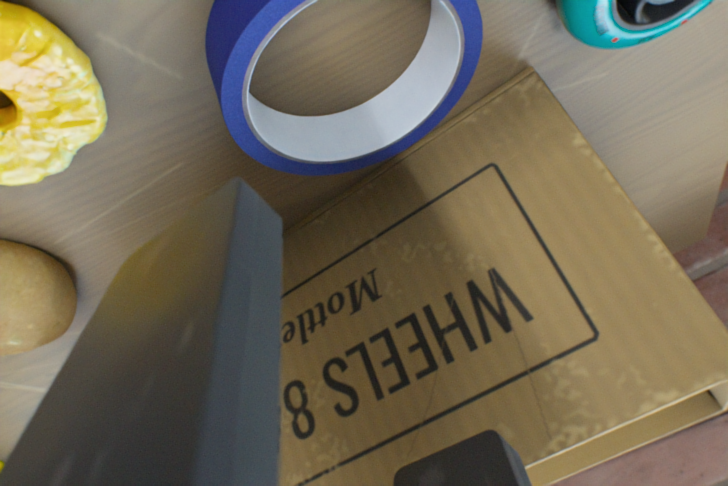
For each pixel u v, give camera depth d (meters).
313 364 0.268
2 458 0.427
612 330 0.208
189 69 0.200
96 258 0.269
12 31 0.159
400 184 0.274
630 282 0.210
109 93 0.197
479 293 0.238
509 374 0.221
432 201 0.262
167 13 0.180
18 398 0.357
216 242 0.054
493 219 0.244
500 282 0.234
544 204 0.235
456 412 0.227
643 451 0.574
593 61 0.272
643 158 0.374
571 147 0.237
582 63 0.271
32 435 0.050
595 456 0.405
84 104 0.186
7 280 0.232
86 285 0.284
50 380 0.352
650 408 0.194
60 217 0.238
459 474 0.090
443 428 0.228
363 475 0.239
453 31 0.198
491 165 0.253
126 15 0.176
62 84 0.177
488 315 0.233
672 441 0.567
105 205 0.242
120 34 0.180
